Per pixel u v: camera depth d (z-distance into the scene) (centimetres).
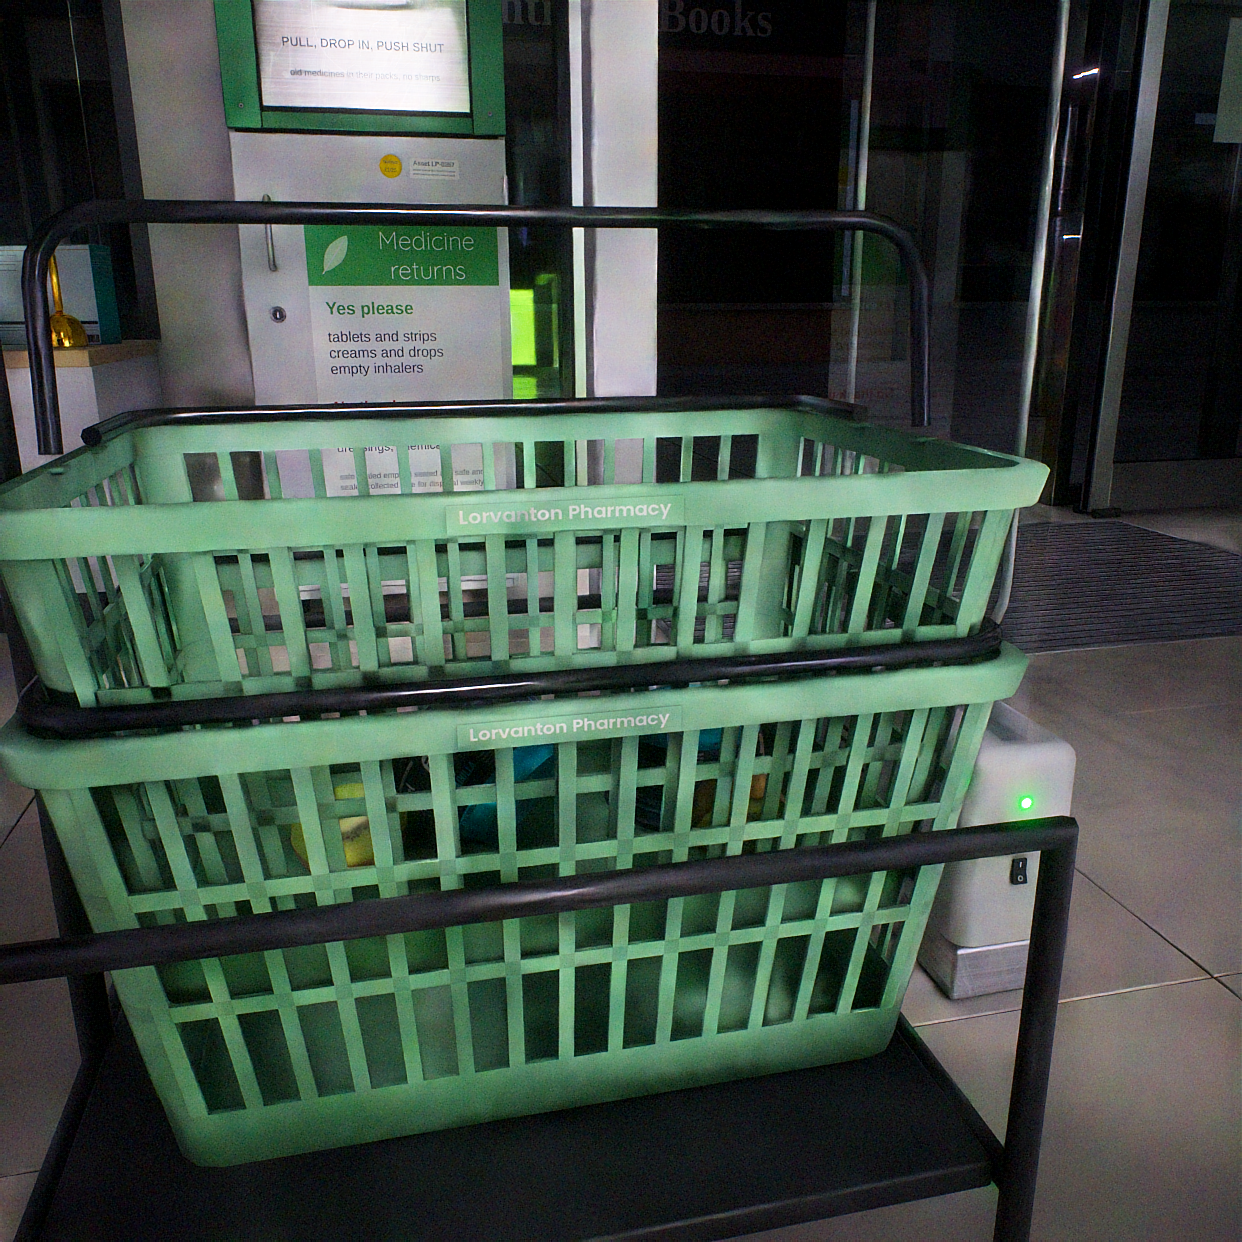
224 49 154.4
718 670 43.4
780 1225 46.3
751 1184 46.9
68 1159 48.6
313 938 35.9
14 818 109.4
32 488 42.3
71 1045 75.5
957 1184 48.0
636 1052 50.5
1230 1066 72.7
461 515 38.4
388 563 67.3
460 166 165.8
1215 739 127.5
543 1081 49.9
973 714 47.1
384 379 171.8
